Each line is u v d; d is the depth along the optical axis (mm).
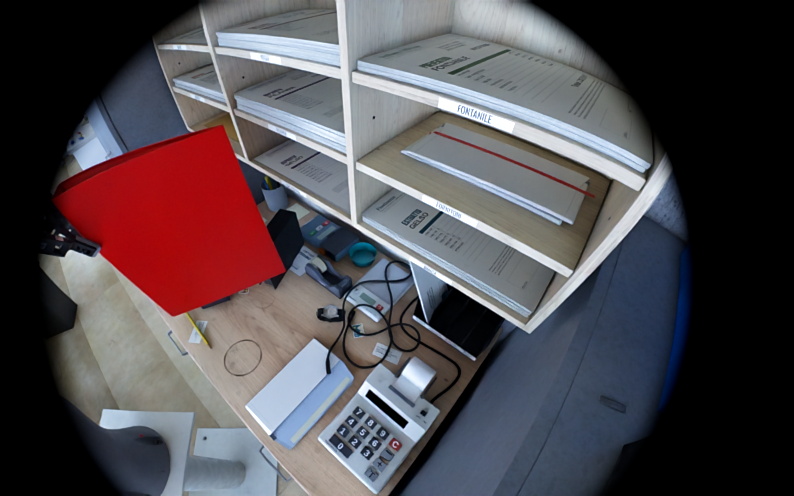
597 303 284
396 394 620
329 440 586
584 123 204
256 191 1076
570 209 313
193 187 373
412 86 266
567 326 303
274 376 702
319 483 566
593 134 195
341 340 756
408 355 729
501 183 341
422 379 610
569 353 253
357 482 566
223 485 1075
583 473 193
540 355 334
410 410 600
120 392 1482
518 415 265
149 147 324
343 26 258
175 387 1511
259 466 1279
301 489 1235
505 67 280
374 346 745
